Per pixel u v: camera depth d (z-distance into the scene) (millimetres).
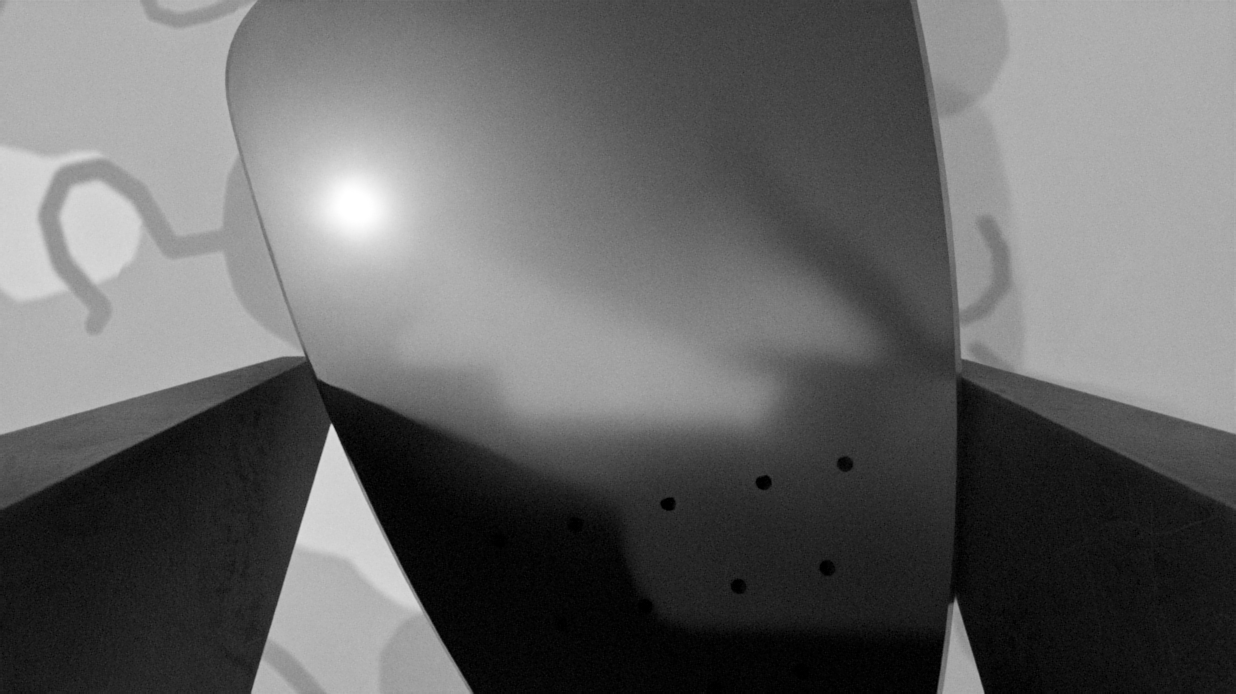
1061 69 191
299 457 111
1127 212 188
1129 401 187
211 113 217
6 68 225
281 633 211
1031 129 192
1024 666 86
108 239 220
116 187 220
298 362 112
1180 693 62
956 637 190
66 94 223
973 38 194
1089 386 188
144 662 74
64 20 223
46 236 222
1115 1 190
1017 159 192
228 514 90
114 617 70
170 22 220
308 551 210
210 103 217
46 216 222
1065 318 189
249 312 214
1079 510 76
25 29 225
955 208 193
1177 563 63
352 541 209
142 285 218
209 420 86
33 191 223
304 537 211
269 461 101
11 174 224
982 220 192
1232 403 185
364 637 208
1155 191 188
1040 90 192
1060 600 79
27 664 60
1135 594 68
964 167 193
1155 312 187
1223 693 58
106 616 69
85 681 66
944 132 194
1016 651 88
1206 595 60
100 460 68
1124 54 190
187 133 218
